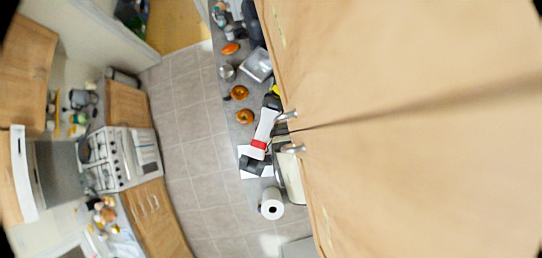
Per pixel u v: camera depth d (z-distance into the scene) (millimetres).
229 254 1874
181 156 1870
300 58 235
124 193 1060
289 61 307
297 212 1932
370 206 130
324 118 185
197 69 1897
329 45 123
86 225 758
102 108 949
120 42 1128
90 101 864
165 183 1849
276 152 967
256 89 1022
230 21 1020
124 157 1109
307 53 200
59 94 634
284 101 455
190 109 1886
